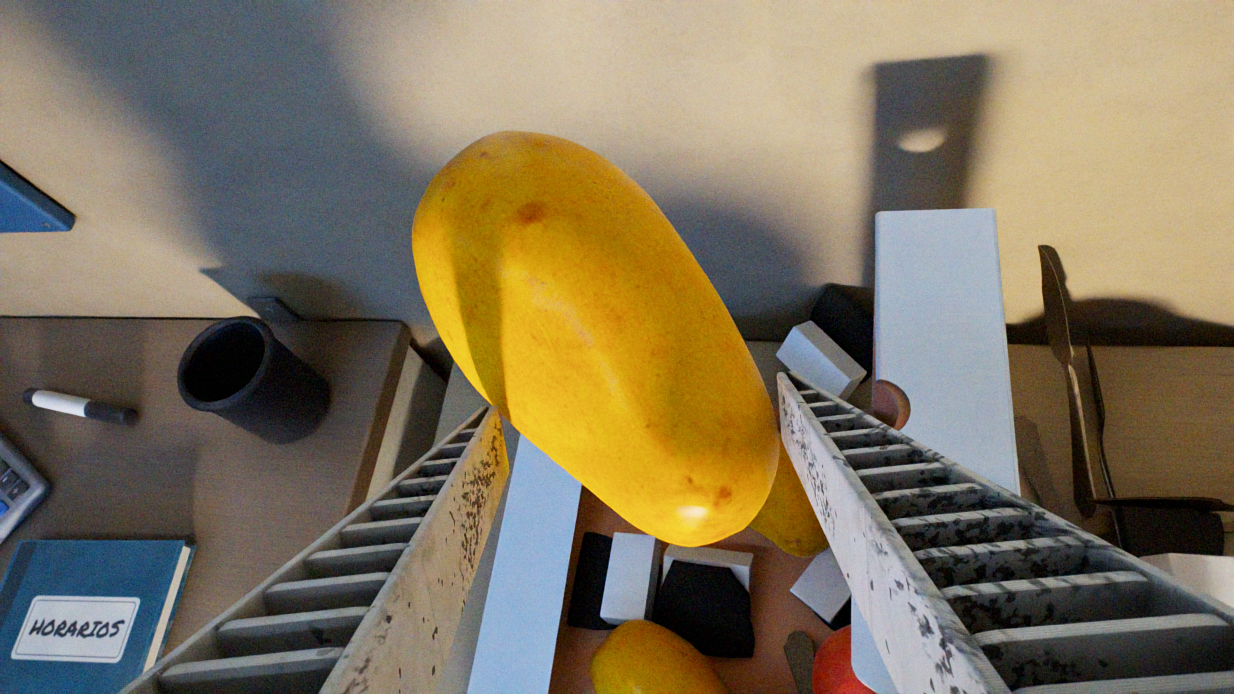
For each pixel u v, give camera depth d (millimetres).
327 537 120
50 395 747
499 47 412
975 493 109
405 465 735
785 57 393
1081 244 494
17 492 704
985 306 316
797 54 391
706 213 515
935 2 355
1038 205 467
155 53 452
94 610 629
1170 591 82
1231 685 68
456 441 162
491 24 399
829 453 128
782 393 170
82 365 779
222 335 642
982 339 310
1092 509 503
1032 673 78
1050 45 368
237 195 572
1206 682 69
